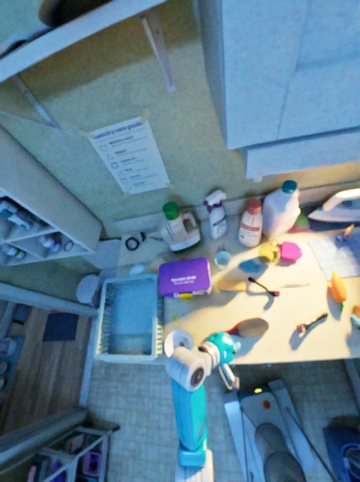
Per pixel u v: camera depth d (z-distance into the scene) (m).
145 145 0.541
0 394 1.615
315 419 1.037
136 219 0.860
